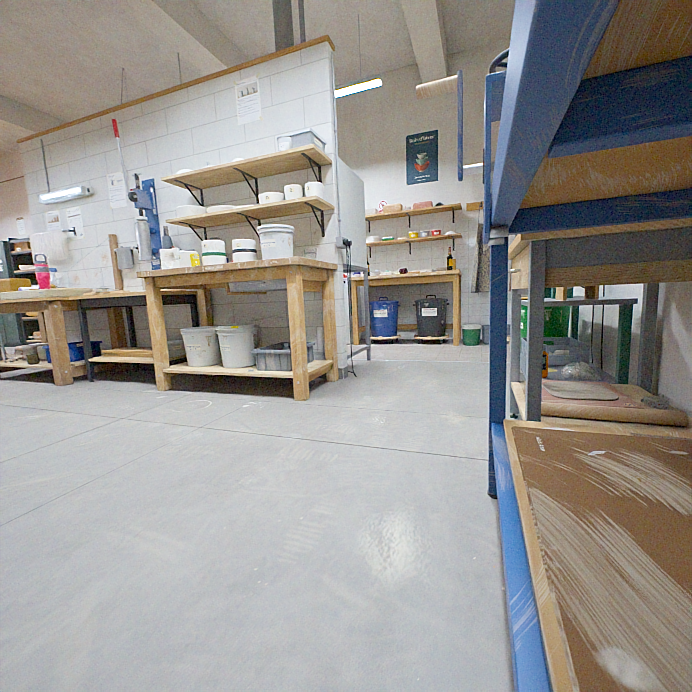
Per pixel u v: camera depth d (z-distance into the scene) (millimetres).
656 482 622
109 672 592
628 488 608
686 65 323
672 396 1348
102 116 3080
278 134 2523
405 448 1398
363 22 3583
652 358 1441
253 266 2058
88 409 2143
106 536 944
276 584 759
